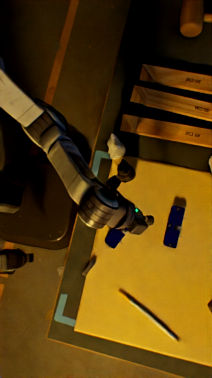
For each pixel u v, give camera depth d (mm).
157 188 930
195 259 901
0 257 1085
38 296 1807
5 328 1799
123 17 1967
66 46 1970
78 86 1935
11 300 1815
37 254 1835
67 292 917
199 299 888
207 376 865
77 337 900
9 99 737
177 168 935
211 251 901
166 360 877
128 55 987
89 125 1902
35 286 1815
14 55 1987
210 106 932
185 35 965
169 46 981
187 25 924
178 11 992
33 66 1970
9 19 2018
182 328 882
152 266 907
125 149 935
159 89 967
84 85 1933
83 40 1967
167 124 935
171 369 874
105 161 953
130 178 909
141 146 951
